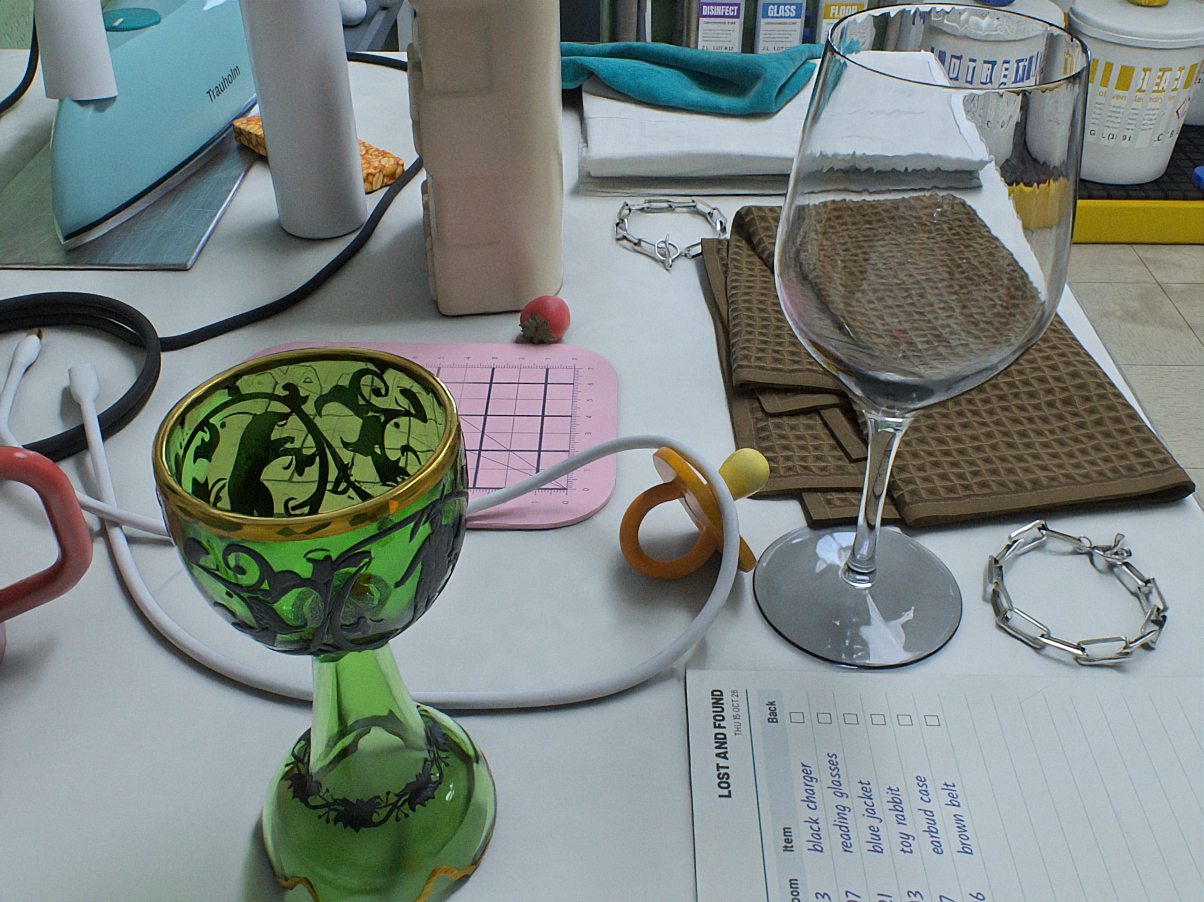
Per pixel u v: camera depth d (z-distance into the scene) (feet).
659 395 1.766
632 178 2.342
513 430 1.676
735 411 1.715
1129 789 1.205
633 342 1.883
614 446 1.484
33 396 1.758
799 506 1.562
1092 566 1.472
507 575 1.455
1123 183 8.188
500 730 1.265
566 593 1.431
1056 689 1.311
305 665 1.337
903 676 1.322
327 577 0.816
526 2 1.658
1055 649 1.360
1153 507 1.563
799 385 1.711
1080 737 1.258
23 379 1.794
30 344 1.819
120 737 1.256
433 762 1.108
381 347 1.849
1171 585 1.445
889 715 1.279
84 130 2.093
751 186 2.326
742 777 1.213
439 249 1.869
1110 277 7.914
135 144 2.193
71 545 1.282
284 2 1.892
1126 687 1.312
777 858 1.140
